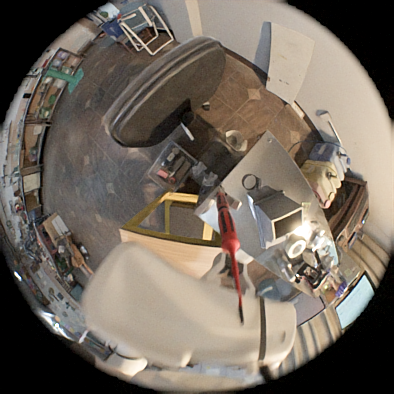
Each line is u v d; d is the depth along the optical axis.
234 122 1.005
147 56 0.862
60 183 1.418
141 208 1.294
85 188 1.341
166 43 0.778
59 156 1.293
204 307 0.061
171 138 1.093
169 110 0.336
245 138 1.029
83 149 1.209
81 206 1.435
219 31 0.503
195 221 0.983
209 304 0.064
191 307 0.058
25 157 0.863
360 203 0.432
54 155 1.310
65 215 1.590
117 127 0.223
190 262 0.473
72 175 1.329
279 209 0.179
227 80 0.902
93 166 1.247
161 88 0.204
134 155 1.164
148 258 0.075
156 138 0.472
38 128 0.867
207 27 0.493
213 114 1.006
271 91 0.845
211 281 0.089
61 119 1.129
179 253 0.466
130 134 0.276
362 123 0.220
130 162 1.185
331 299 0.322
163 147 1.122
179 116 0.449
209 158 0.809
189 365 0.546
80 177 1.314
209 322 0.051
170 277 0.071
